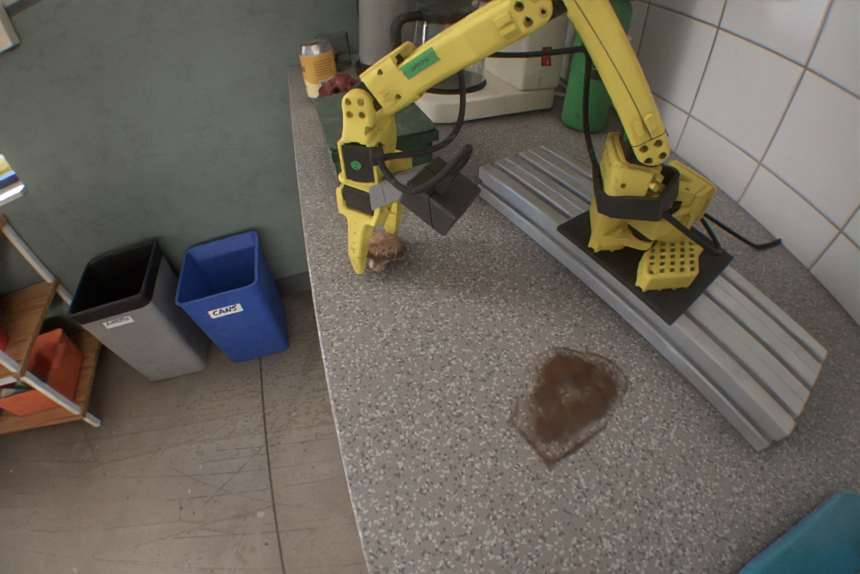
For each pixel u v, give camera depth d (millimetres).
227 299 1079
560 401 270
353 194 311
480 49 194
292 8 806
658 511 205
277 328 1271
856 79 213
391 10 644
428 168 256
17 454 1048
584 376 282
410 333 323
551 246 367
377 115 291
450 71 214
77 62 697
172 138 948
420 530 217
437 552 207
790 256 350
